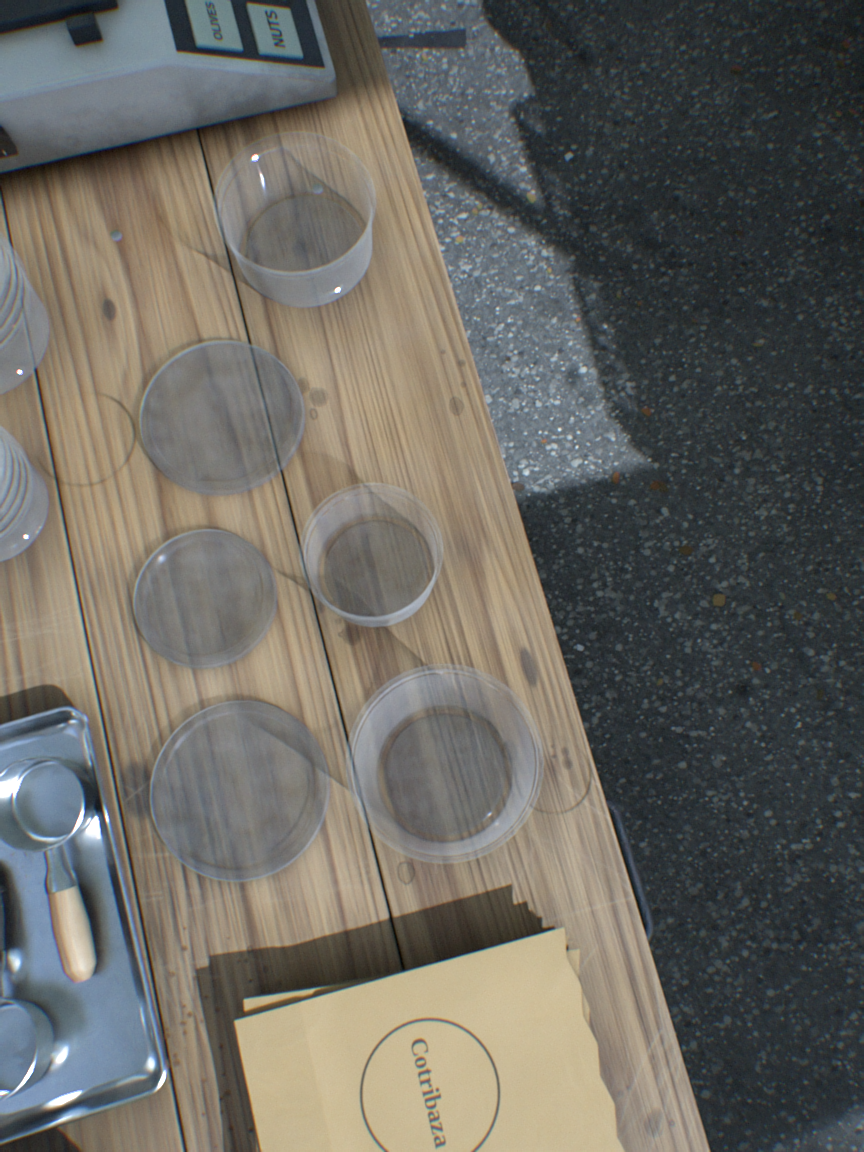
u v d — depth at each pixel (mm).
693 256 1737
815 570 1611
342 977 658
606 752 1546
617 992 656
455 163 1778
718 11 1851
